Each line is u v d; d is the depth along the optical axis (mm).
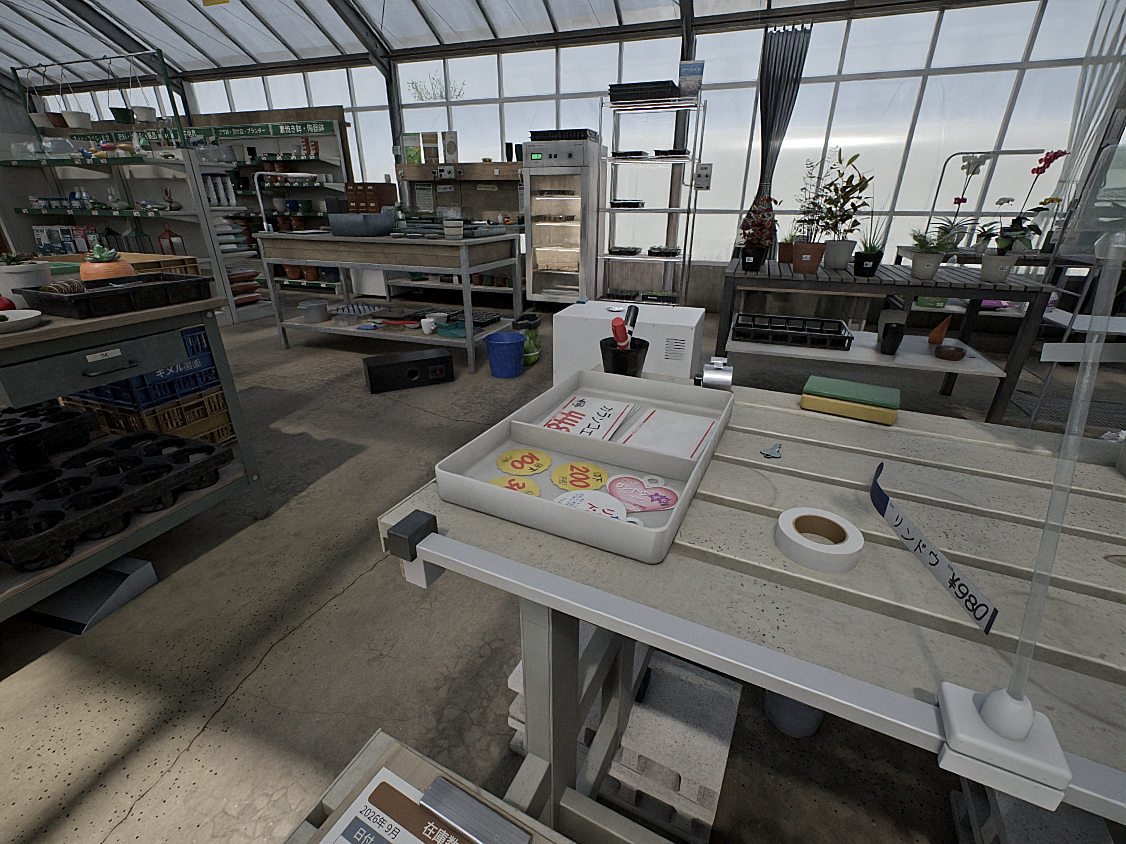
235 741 1015
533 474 505
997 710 234
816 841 862
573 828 535
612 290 4895
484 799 436
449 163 4988
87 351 1183
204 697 1104
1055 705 281
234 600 1370
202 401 2104
